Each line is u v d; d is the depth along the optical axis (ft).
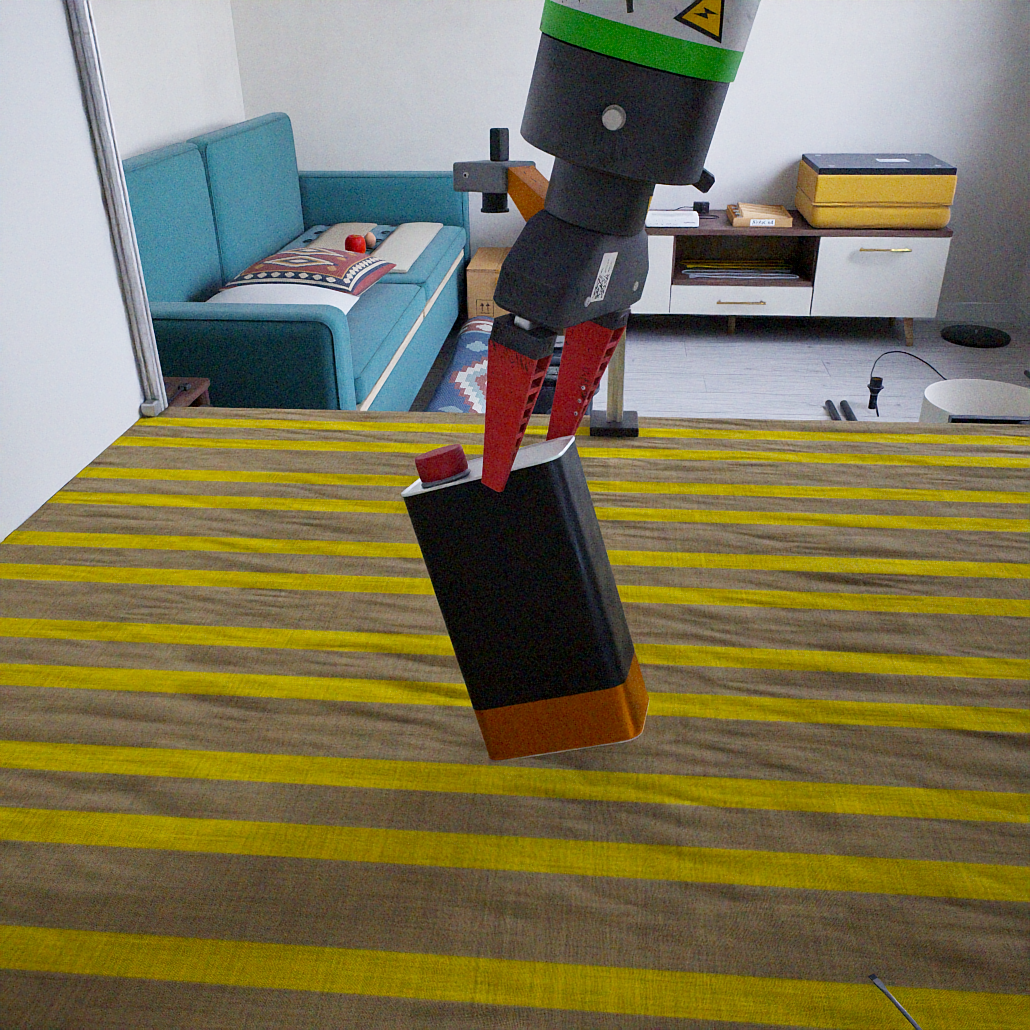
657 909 1.897
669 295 12.542
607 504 3.424
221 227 10.519
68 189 3.582
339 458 3.801
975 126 12.531
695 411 10.808
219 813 2.138
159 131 10.894
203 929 1.869
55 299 3.518
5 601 2.915
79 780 2.235
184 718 2.425
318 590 2.946
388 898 1.928
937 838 2.047
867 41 12.208
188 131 11.630
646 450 3.830
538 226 1.724
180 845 2.058
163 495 3.534
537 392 1.822
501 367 1.788
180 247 9.364
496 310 12.843
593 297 1.752
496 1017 1.699
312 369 7.267
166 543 3.217
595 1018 1.695
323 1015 1.707
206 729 2.387
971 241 13.187
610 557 3.098
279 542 3.213
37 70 3.364
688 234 12.164
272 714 2.434
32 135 3.347
